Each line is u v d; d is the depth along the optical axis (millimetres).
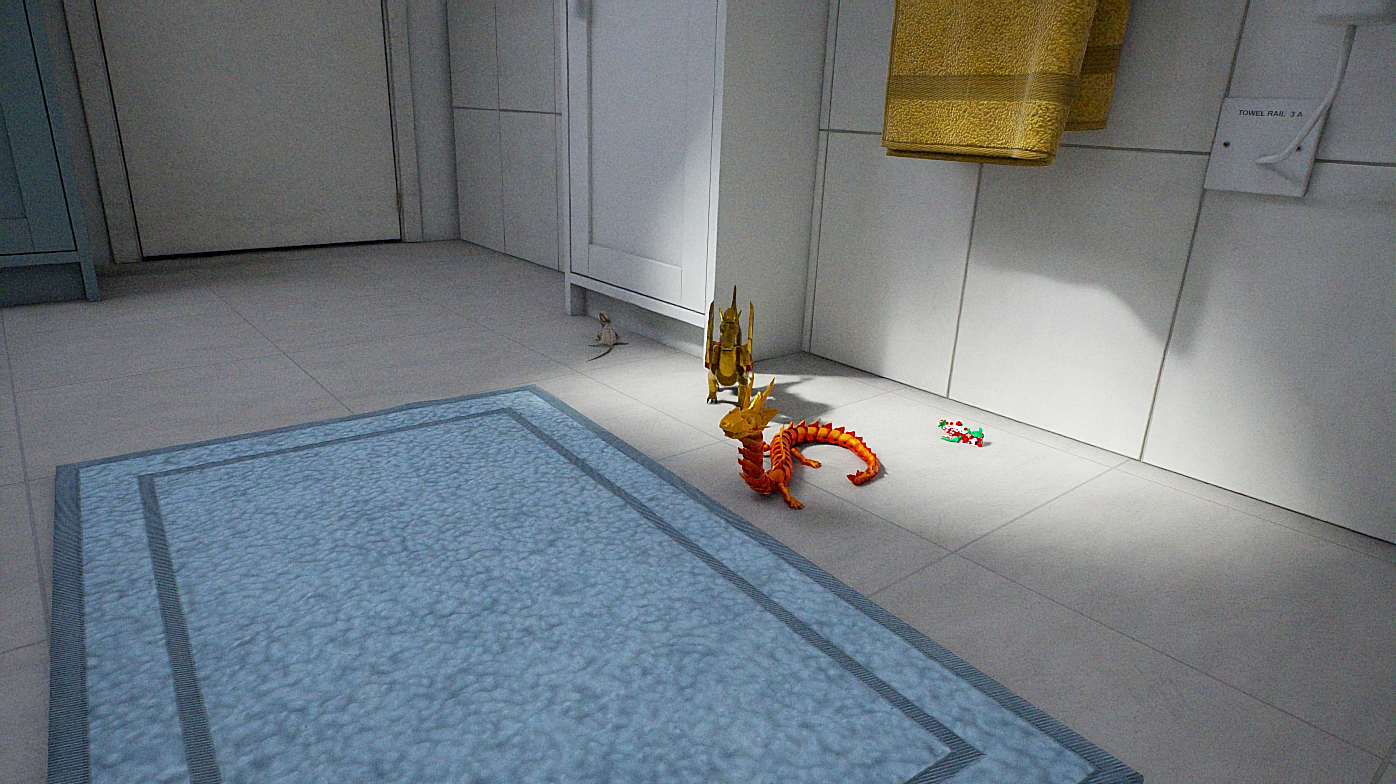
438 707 500
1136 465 913
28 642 555
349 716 490
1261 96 772
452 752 467
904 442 952
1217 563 715
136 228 1759
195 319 1340
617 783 450
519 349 1248
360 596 608
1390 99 702
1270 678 568
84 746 458
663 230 1218
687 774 458
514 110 1847
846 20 1115
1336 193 742
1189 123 822
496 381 1103
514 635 570
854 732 493
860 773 463
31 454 834
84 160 1653
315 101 1892
